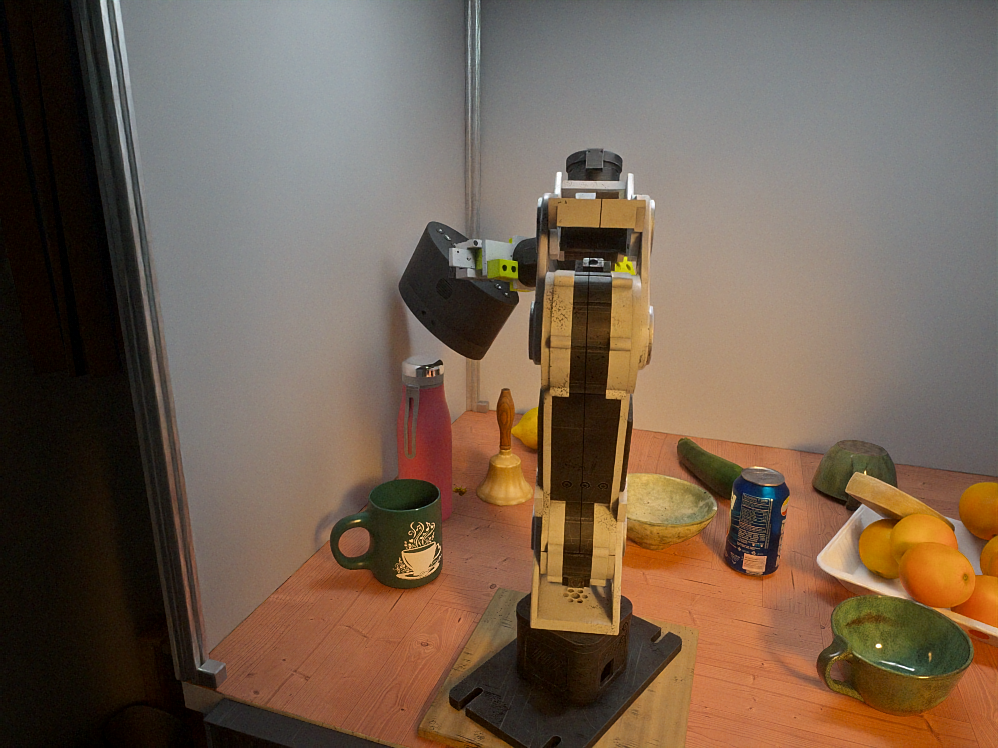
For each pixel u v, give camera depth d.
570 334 0.476
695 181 1.150
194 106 0.637
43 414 0.972
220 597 0.746
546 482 0.615
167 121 0.610
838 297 1.133
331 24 0.821
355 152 0.900
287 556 0.856
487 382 1.372
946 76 1.006
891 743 0.638
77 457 1.032
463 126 1.216
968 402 1.117
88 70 0.532
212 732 0.662
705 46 1.090
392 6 0.946
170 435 0.629
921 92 1.021
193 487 0.690
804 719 0.664
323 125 0.828
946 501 1.059
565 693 0.651
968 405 1.118
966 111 1.010
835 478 1.045
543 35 1.159
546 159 1.215
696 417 1.262
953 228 1.056
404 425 0.934
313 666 0.723
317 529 0.914
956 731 0.652
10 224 0.876
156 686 1.176
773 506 0.837
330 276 0.877
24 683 0.988
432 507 0.827
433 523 0.833
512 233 1.271
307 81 0.790
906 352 1.124
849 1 1.017
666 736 0.629
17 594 0.964
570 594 0.676
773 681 0.709
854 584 0.825
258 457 0.781
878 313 1.121
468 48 1.183
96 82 0.533
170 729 1.130
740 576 0.876
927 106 1.023
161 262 0.621
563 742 0.610
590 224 0.484
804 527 0.986
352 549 0.924
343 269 0.904
